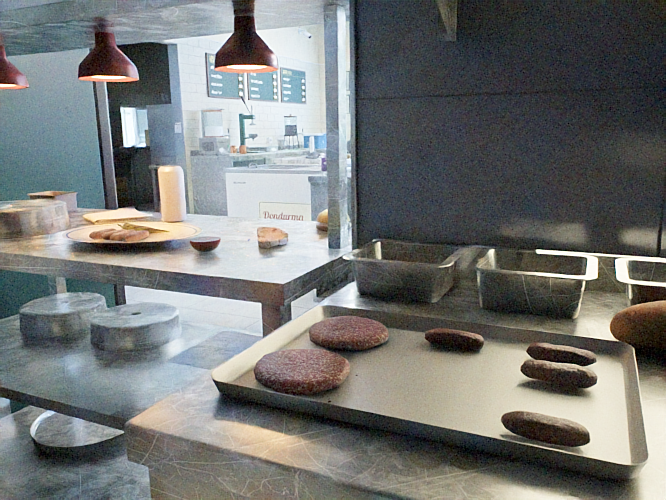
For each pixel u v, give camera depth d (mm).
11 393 1322
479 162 982
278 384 559
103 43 1330
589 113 895
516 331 694
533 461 444
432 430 472
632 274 851
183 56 6138
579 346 664
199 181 6360
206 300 3930
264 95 7617
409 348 684
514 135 949
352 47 1028
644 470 436
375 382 593
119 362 1466
